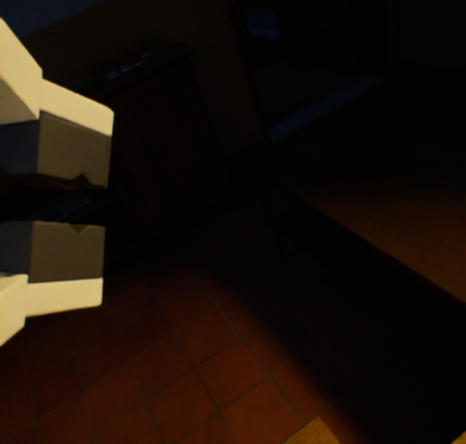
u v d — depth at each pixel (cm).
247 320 156.5
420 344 128.3
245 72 222.9
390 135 140.8
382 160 131.6
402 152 131.5
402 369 124.2
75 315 189.7
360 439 113.4
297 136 250.1
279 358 140.0
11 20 166.1
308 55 325.2
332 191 127.7
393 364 126.2
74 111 6.7
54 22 173.1
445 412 111.8
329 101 271.7
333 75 300.9
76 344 175.4
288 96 297.8
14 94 5.8
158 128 174.8
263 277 170.7
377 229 109.6
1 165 6.6
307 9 296.5
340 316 145.0
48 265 6.4
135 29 188.4
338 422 118.5
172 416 136.2
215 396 136.8
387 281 130.2
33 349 181.4
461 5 213.4
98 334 175.8
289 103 288.5
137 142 173.4
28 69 5.9
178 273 189.3
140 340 165.8
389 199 116.9
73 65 183.5
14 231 6.3
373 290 129.3
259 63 370.7
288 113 277.2
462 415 110.0
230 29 208.5
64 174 6.6
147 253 208.3
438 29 232.2
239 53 216.5
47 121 6.3
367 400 120.6
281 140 252.5
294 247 177.2
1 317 5.7
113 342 169.6
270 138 258.8
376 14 249.4
